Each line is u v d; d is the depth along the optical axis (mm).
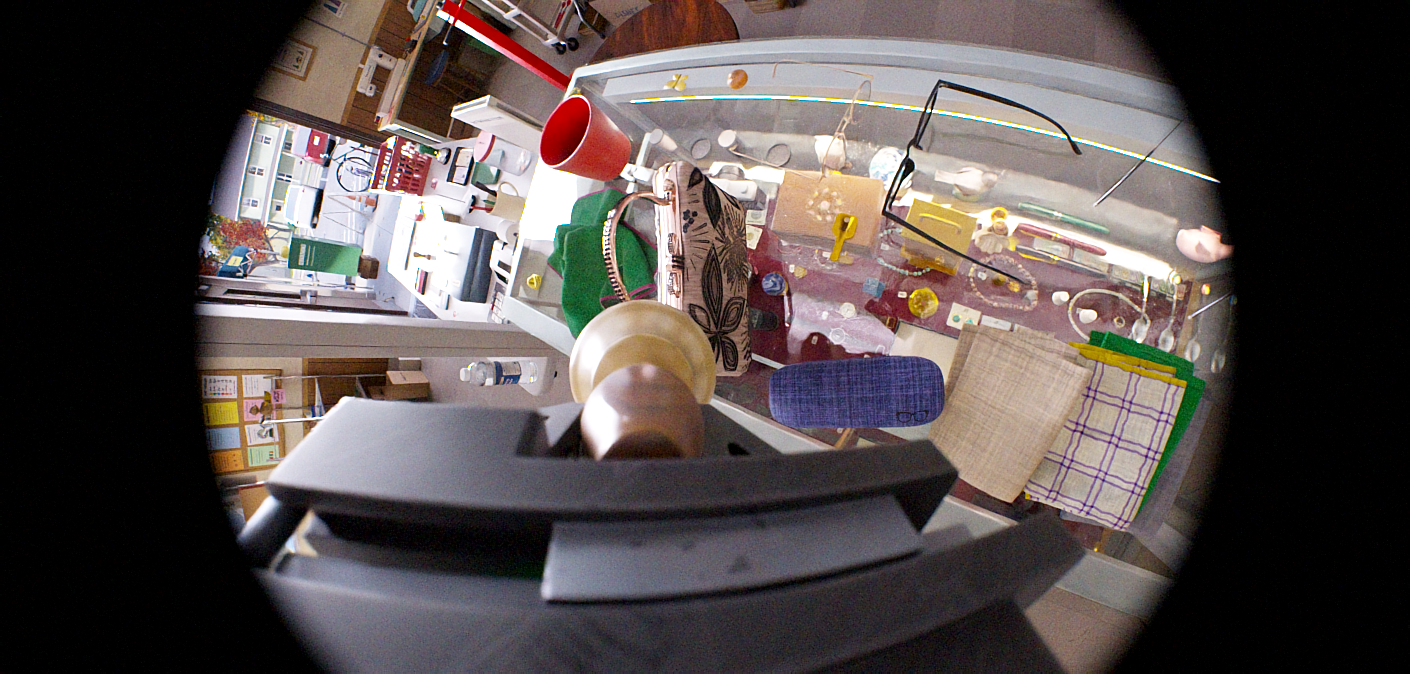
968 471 273
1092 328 525
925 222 403
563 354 852
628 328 174
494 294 988
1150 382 195
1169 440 185
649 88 517
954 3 1051
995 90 293
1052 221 934
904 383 285
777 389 342
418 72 2540
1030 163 963
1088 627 775
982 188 415
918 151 1149
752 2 1389
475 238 996
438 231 1246
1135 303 483
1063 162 907
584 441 61
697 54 452
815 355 795
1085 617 787
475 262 1019
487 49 2626
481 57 2757
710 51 442
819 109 1328
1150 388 194
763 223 862
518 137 807
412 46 2088
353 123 2263
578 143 493
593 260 471
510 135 801
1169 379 185
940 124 1108
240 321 302
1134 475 191
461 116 704
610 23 1989
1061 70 245
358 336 452
